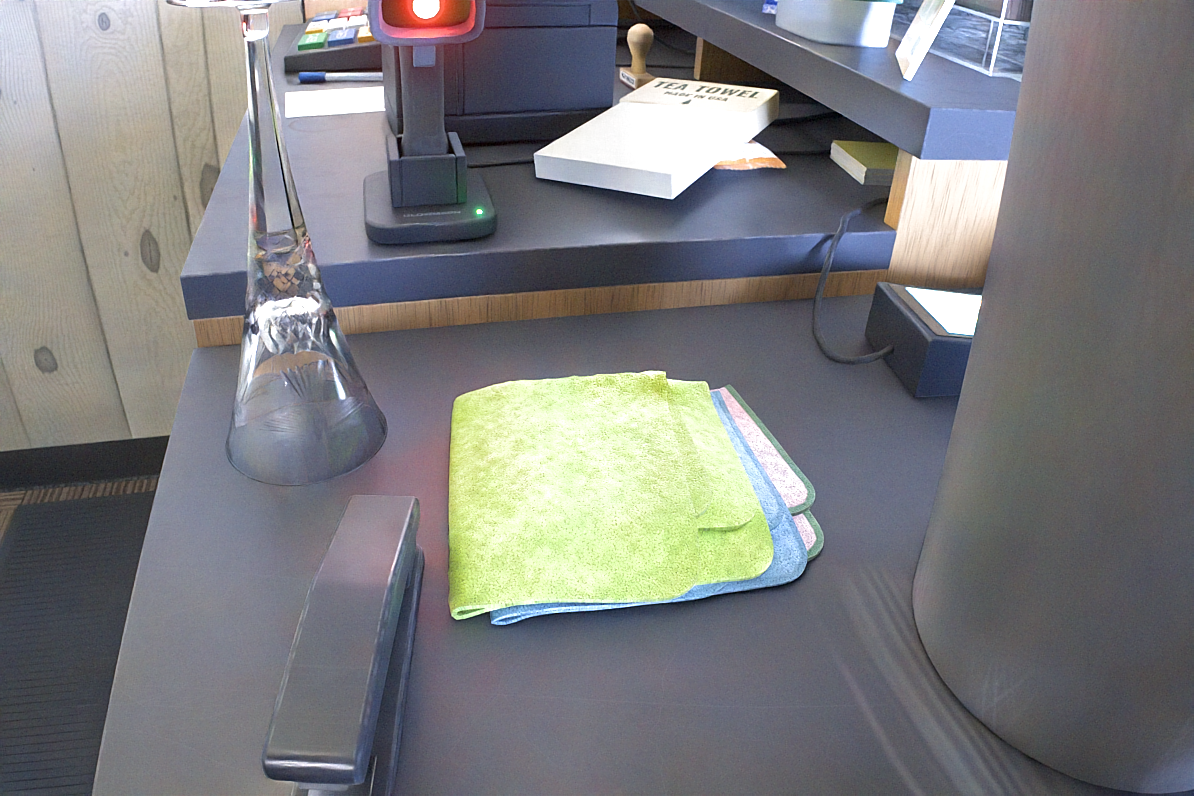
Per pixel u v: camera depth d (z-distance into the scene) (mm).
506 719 319
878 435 490
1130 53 198
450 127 732
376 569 313
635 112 729
